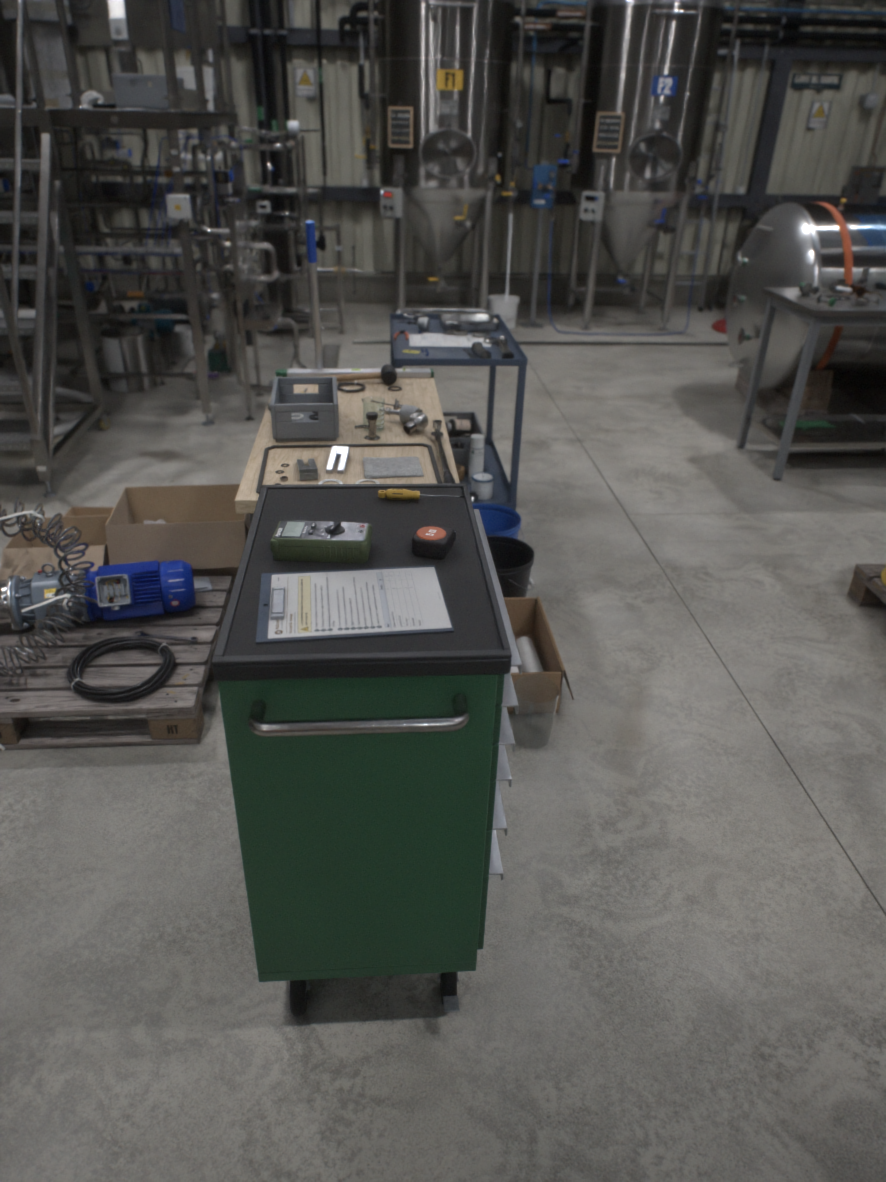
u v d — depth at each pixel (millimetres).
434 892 1551
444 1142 1548
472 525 1684
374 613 1377
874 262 4663
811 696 2779
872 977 1868
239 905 1997
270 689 1287
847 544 3794
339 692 1300
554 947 1916
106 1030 1721
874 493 4328
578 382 6027
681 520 3982
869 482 4460
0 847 2137
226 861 2112
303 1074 1651
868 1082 1664
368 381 3098
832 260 4645
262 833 1442
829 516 4061
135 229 6319
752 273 5082
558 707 2621
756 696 2772
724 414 5443
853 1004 1810
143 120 4187
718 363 6590
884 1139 1572
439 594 1437
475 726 1355
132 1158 1513
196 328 4739
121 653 2658
